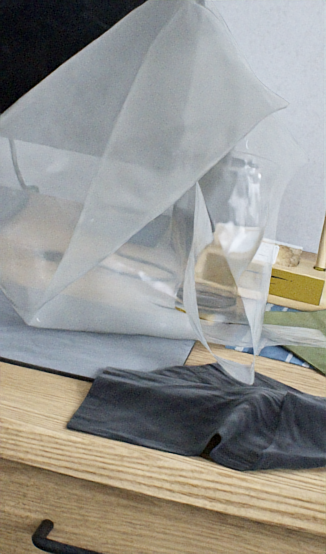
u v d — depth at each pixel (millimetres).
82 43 1331
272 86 1498
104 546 884
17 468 887
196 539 870
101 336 1049
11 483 890
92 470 848
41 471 884
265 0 1482
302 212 1517
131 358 1009
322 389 1026
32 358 969
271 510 829
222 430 848
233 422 869
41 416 872
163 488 841
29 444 854
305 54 1484
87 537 886
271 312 1176
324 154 1500
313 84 1488
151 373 980
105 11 1320
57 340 1020
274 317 1171
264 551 862
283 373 1049
